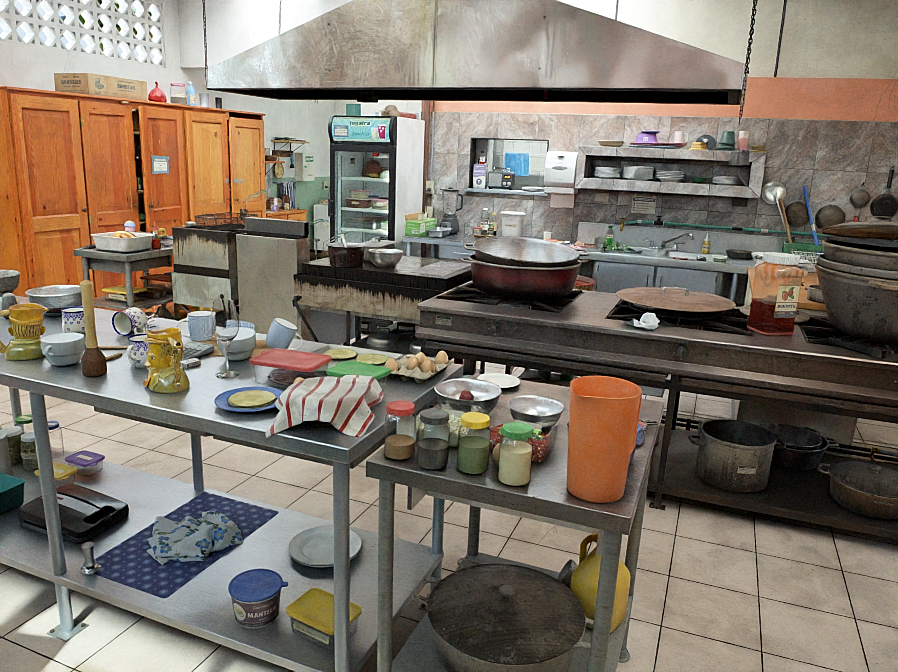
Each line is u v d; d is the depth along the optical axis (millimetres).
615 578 1430
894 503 2861
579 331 3135
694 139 5295
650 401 2029
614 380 1465
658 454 3512
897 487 2896
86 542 2173
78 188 5348
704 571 2713
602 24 3358
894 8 4676
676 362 3001
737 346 2860
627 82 3376
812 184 5062
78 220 5388
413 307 3876
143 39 6499
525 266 3400
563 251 3803
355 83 3916
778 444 3355
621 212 5625
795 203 5081
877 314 2831
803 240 5153
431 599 1861
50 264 5211
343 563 1703
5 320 2567
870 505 2896
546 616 1773
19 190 4903
